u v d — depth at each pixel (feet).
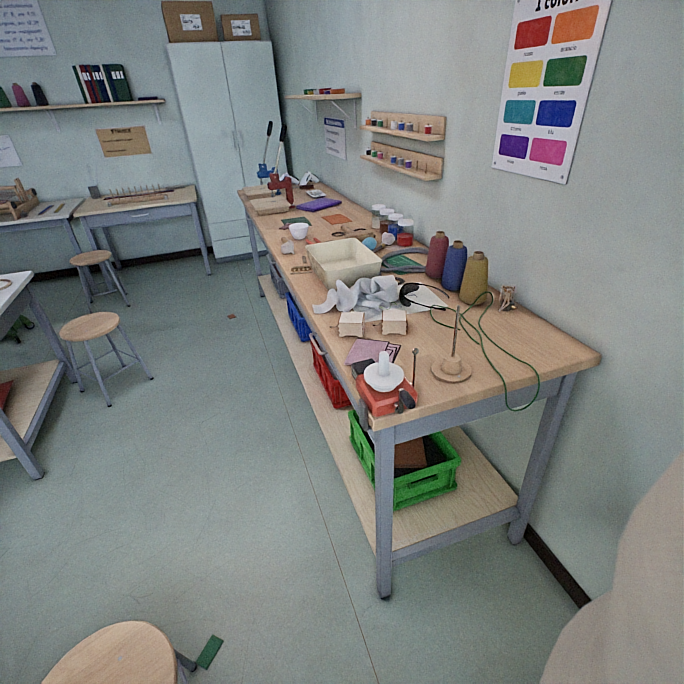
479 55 4.057
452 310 4.237
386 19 5.601
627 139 2.865
